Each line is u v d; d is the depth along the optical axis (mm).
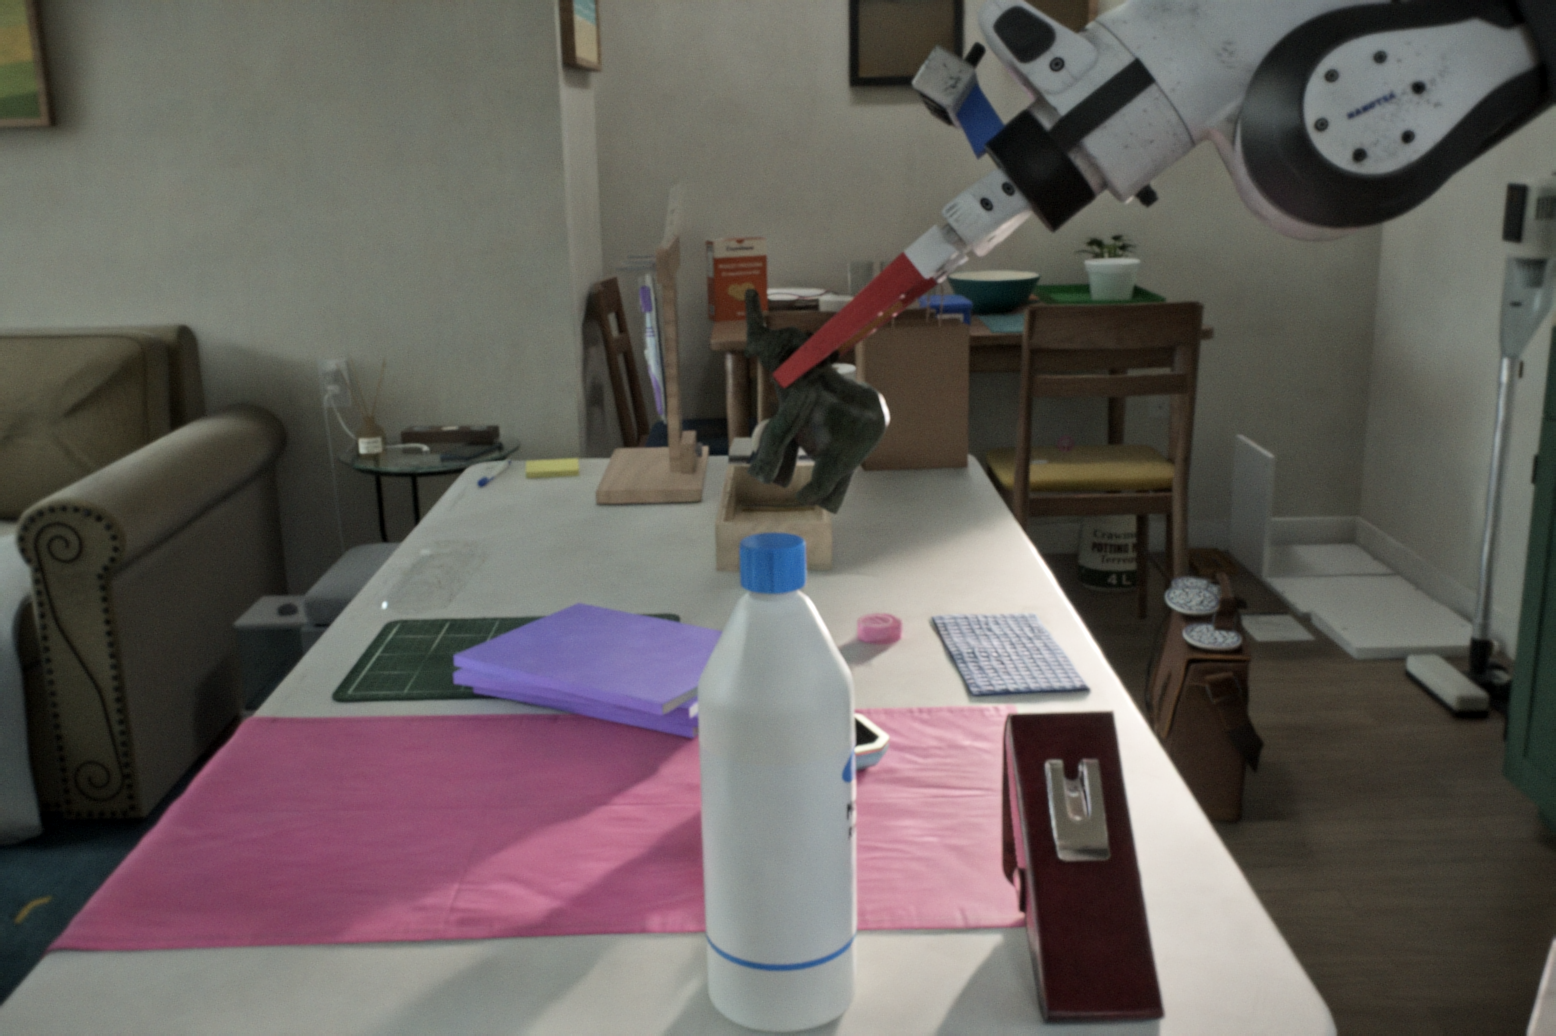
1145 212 4072
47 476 3187
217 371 3495
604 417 4083
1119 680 3328
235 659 3199
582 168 3716
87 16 3295
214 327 3469
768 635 773
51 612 2611
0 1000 2180
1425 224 3815
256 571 3342
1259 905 936
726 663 781
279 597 3144
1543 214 2897
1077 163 790
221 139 3361
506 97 3336
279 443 3408
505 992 860
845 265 4111
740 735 773
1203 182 4051
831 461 856
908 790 1105
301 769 1168
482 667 1285
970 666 1350
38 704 2696
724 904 806
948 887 964
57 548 2585
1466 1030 2034
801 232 4089
